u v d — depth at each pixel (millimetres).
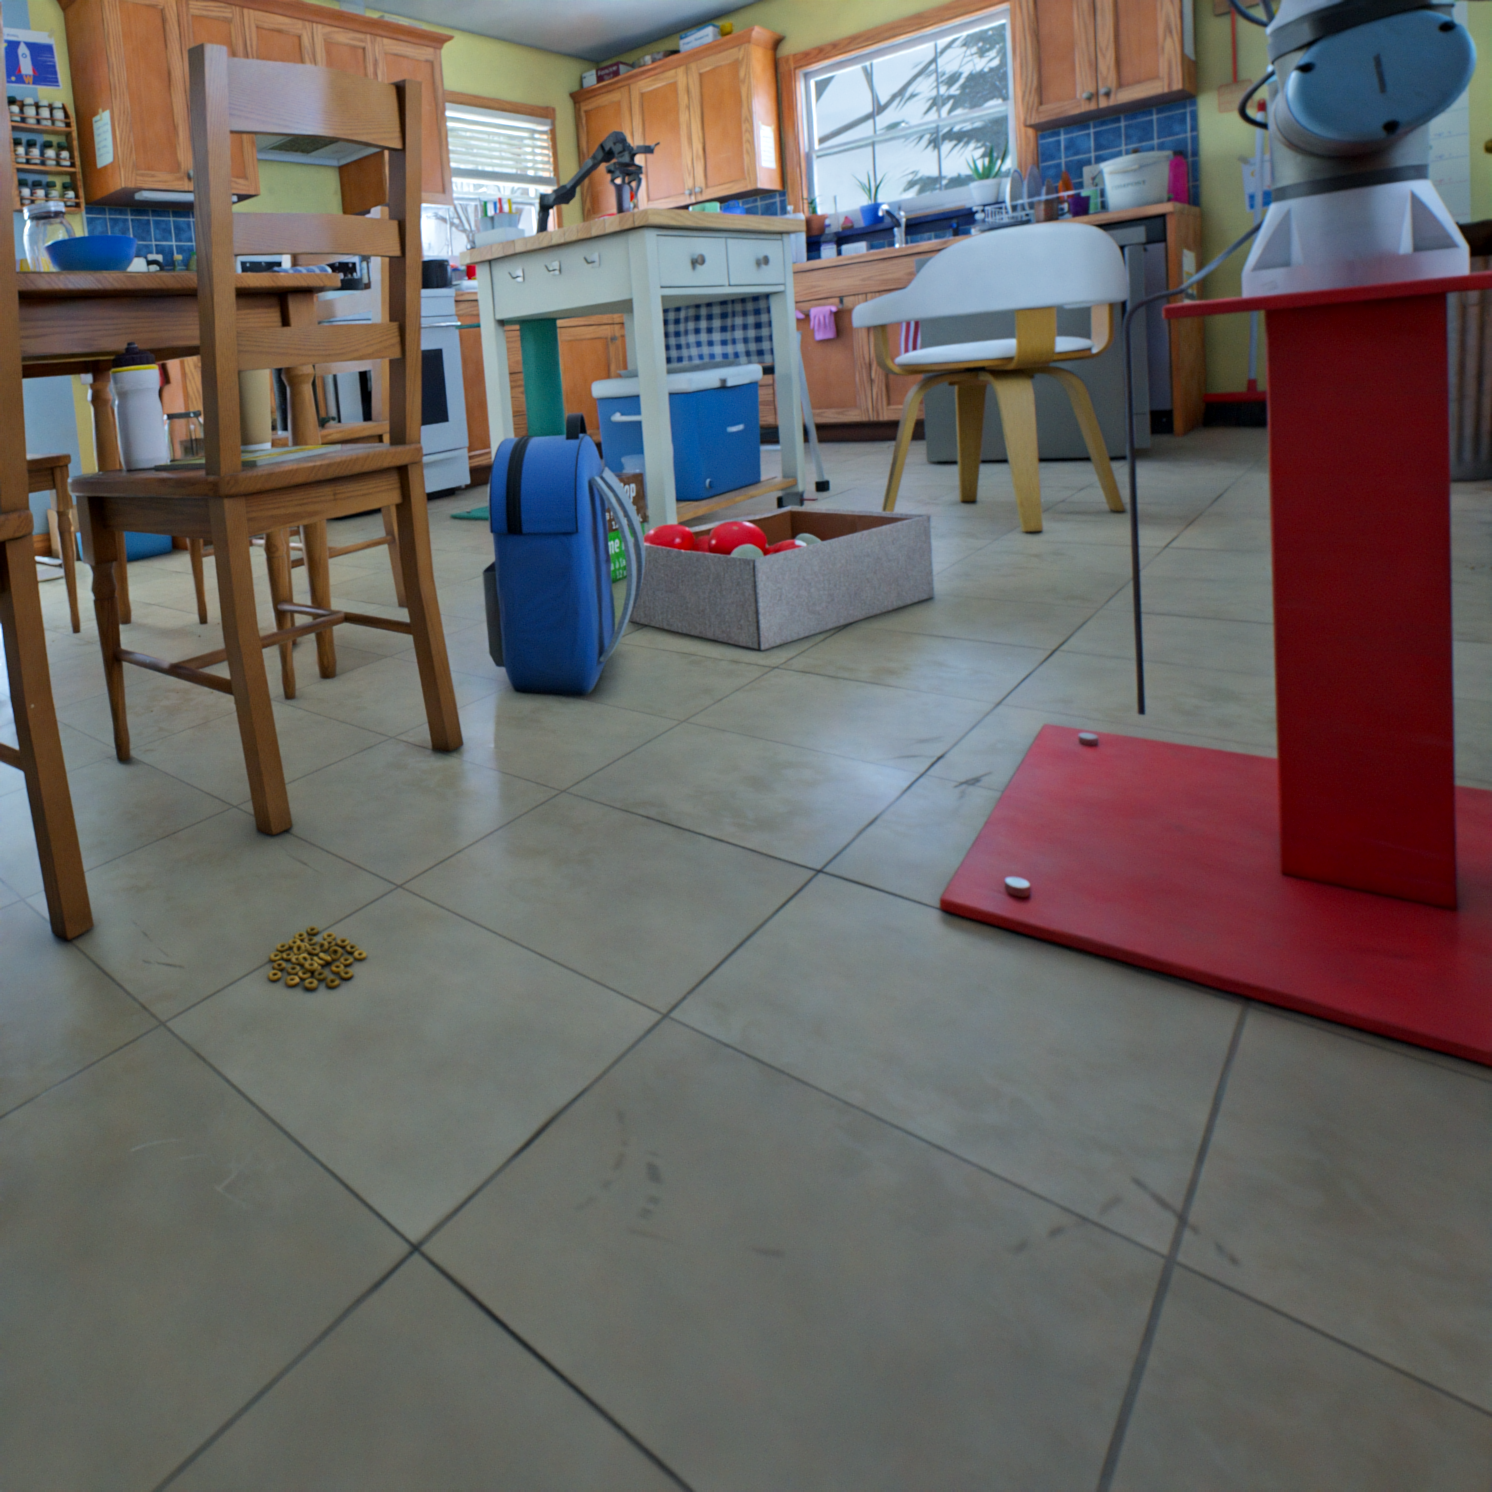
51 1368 542
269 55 3994
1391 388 774
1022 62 4154
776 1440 469
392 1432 491
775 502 3181
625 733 1368
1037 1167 604
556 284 2573
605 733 1376
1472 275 701
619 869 1007
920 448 4175
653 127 5514
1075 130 4276
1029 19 4118
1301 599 826
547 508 1521
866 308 2641
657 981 821
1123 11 3888
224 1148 688
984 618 1720
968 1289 532
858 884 934
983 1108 653
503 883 1004
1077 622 1644
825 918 885
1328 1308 503
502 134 5406
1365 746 808
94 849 1180
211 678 1244
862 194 4944
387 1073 746
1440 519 763
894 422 4544
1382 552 788
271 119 1139
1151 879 868
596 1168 638
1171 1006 729
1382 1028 676
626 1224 594
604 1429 482
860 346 4544
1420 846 792
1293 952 754
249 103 1124
